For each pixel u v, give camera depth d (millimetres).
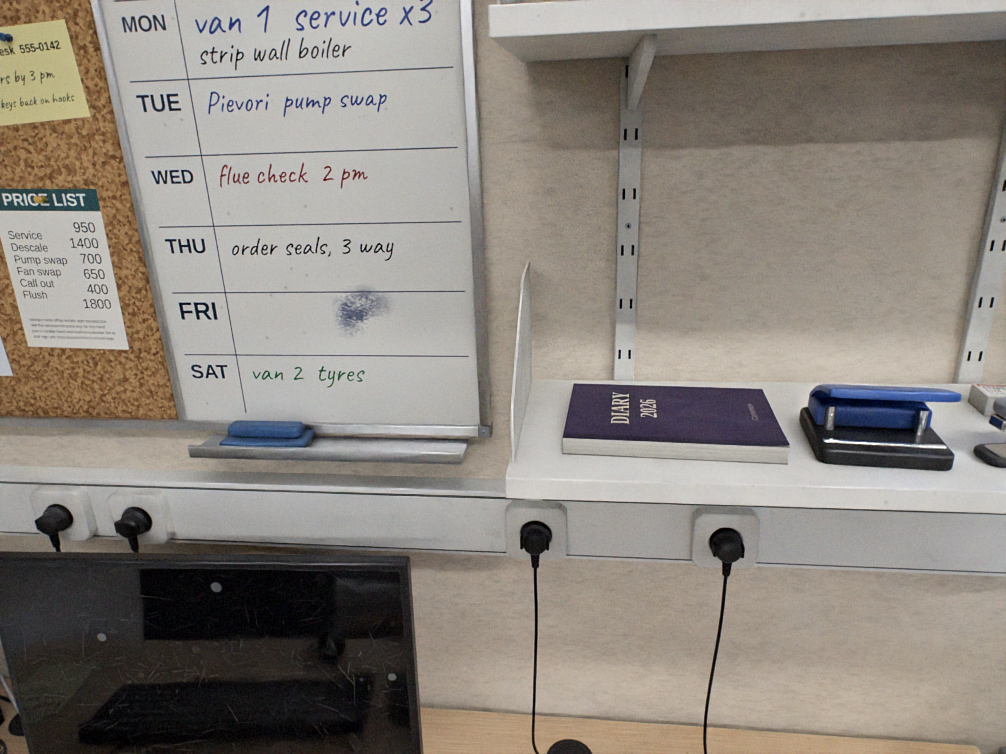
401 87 784
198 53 798
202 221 867
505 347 888
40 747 872
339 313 887
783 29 532
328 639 800
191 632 811
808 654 994
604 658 1039
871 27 541
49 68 823
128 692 840
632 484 632
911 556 878
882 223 784
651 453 671
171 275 897
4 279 927
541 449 698
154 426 972
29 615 821
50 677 842
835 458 644
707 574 968
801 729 1042
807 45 681
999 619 939
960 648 961
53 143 855
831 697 1015
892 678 991
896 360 835
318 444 926
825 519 875
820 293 819
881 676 992
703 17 498
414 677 808
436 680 1093
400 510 945
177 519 995
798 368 853
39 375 973
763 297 828
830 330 832
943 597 937
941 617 948
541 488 645
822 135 760
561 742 1022
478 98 789
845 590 951
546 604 1018
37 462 1039
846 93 744
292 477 977
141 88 819
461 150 800
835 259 803
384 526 957
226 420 962
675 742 1017
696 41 601
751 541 877
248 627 804
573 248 835
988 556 866
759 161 777
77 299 924
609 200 811
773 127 763
